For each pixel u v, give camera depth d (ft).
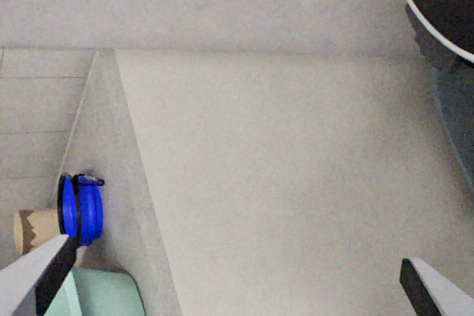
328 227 3.435
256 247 3.189
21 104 3.597
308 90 3.936
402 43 4.368
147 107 3.380
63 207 3.726
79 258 3.985
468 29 1.345
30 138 3.887
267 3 3.597
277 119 3.704
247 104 3.673
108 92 3.330
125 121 3.277
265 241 3.229
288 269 3.195
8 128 3.737
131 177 3.117
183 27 3.544
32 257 0.525
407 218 3.701
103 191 3.466
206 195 3.235
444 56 1.305
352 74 4.185
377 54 4.385
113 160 3.288
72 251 0.568
